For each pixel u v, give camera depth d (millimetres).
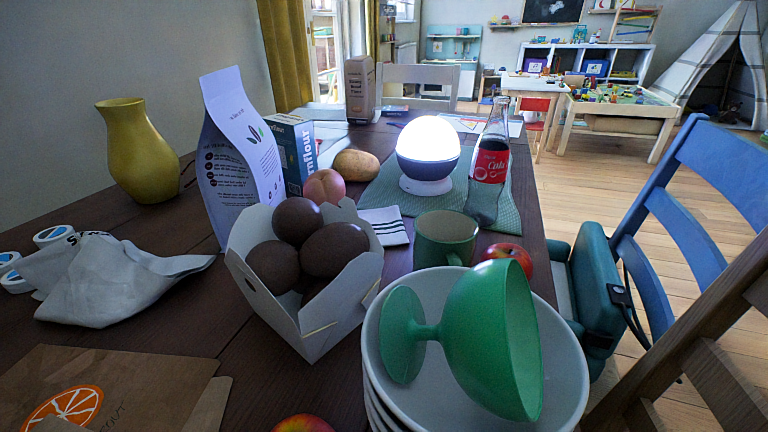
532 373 226
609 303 542
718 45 3427
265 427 292
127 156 586
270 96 1855
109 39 1053
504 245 426
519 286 241
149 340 373
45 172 950
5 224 885
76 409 304
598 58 4339
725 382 331
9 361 352
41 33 896
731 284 336
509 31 4562
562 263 794
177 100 1312
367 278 344
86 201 667
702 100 4196
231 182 459
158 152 614
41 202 951
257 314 405
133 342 371
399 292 246
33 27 879
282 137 619
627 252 735
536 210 615
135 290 403
